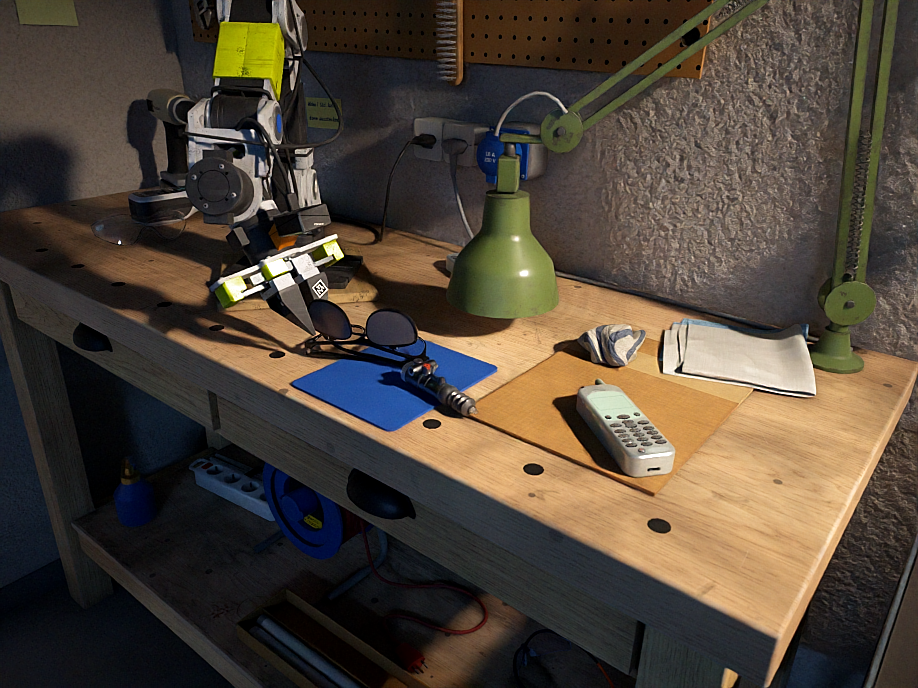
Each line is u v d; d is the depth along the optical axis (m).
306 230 0.739
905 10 0.770
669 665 0.602
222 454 1.811
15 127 1.392
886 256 0.853
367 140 1.323
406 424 0.708
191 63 1.583
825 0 0.812
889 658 0.567
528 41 1.030
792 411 0.749
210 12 1.414
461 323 0.942
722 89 0.908
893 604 0.574
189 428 1.903
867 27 0.715
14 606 1.656
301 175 0.972
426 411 0.728
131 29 1.509
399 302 1.005
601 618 0.650
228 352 0.848
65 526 1.564
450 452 0.664
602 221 1.072
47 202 1.474
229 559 1.468
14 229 1.284
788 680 1.125
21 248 1.187
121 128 1.548
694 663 0.585
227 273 1.029
